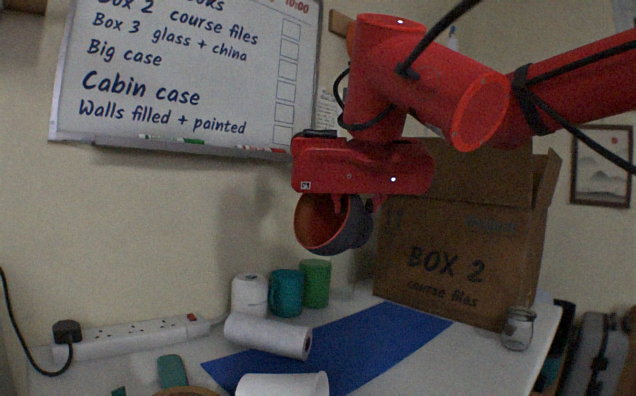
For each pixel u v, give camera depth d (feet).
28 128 1.484
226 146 2.358
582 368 3.103
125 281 1.941
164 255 2.127
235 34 2.318
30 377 1.177
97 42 1.668
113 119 1.797
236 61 2.349
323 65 3.018
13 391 1.293
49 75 1.533
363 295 3.032
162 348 1.767
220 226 2.418
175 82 2.050
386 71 1.053
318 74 2.907
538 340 2.004
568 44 4.377
